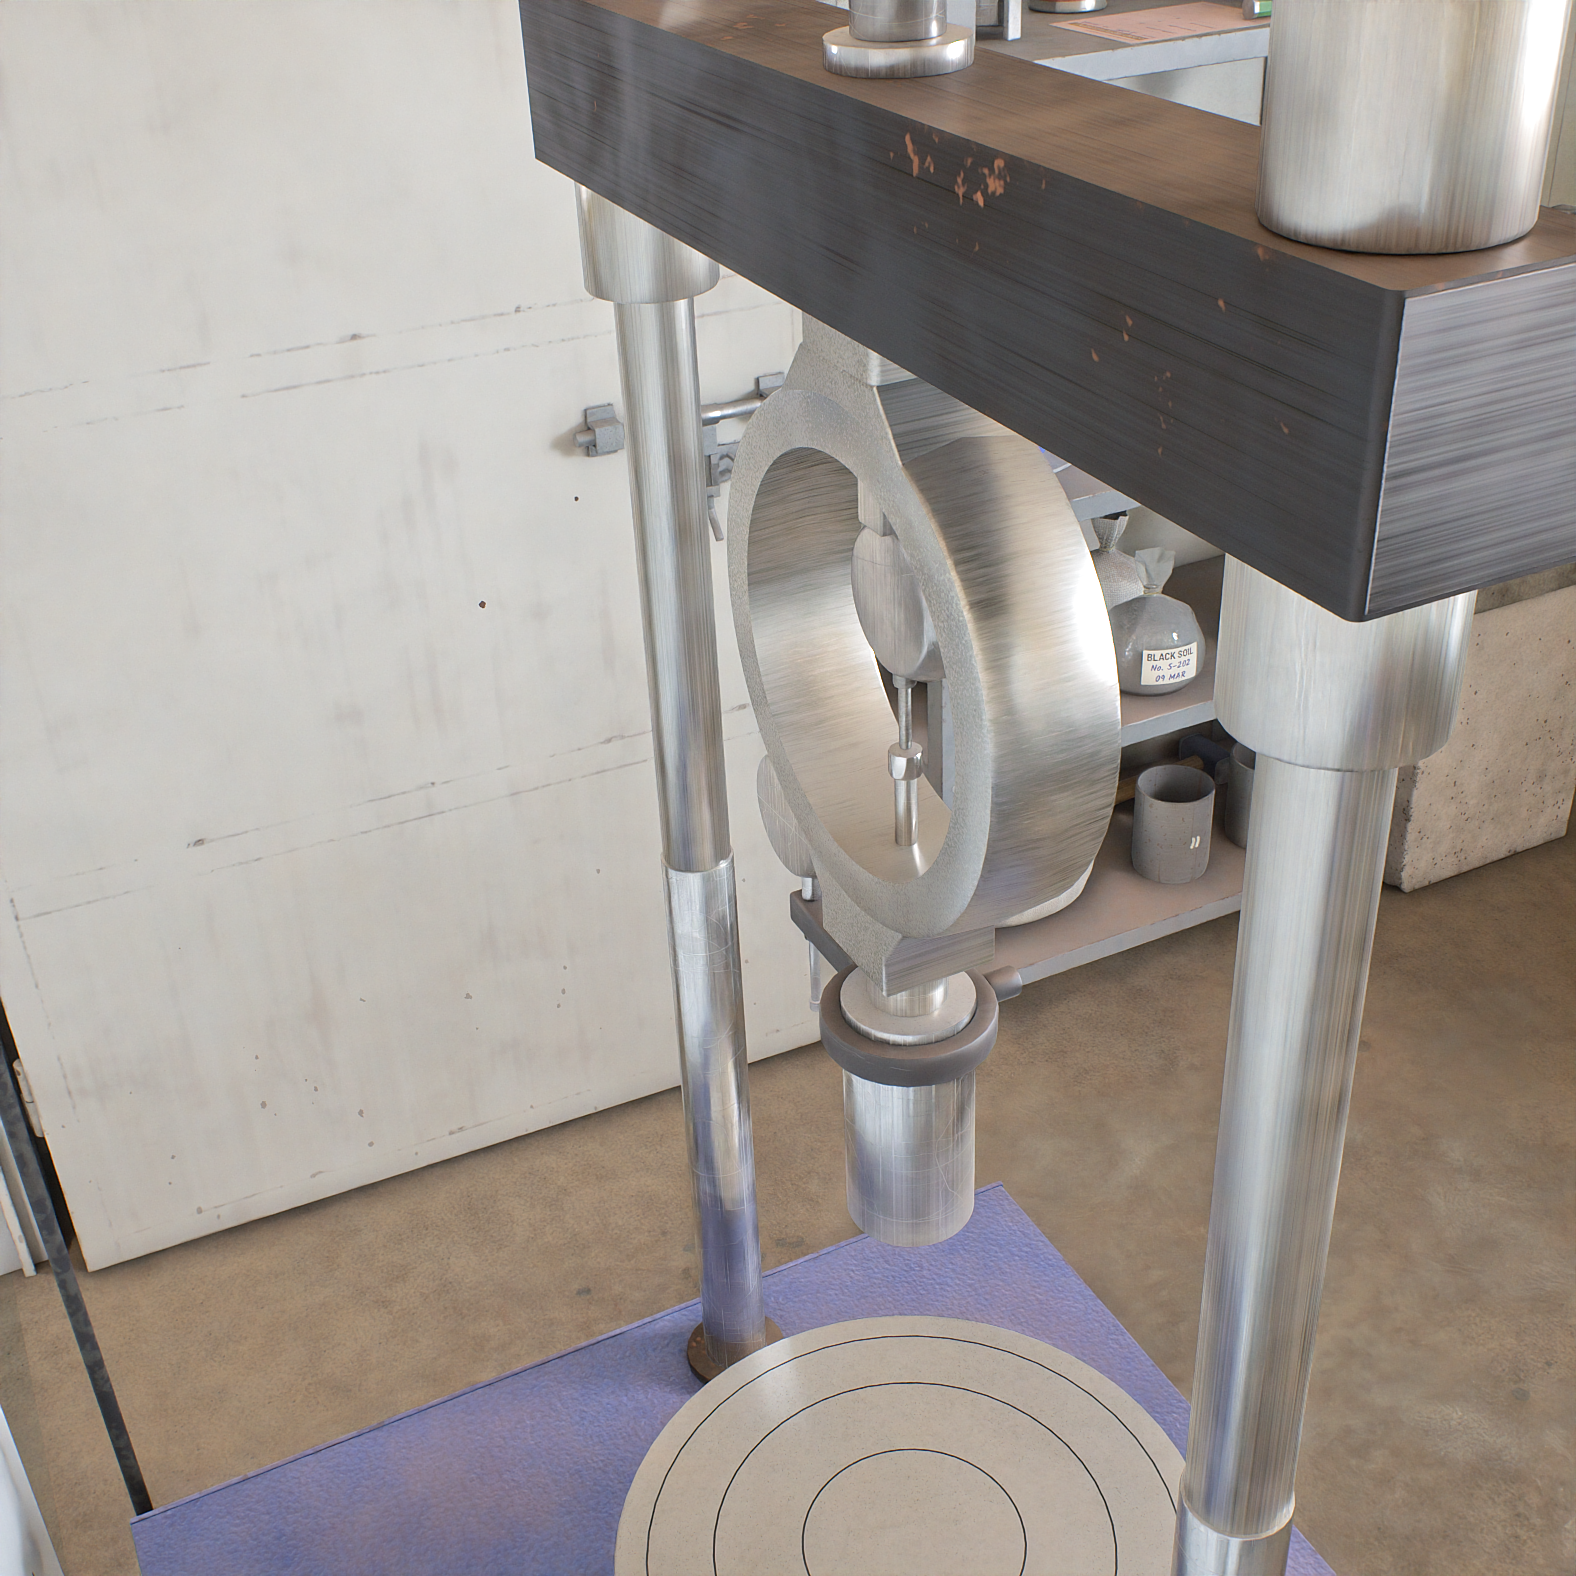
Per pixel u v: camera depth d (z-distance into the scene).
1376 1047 2.489
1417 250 0.350
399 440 1.907
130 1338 2.143
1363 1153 2.319
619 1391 1.030
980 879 0.566
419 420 1.906
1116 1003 2.590
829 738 0.687
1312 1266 0.501
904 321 0.499
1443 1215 2.224
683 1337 1.061
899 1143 0.701
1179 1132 2.365
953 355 0.480
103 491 1.810
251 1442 2.011
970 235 0.458
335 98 1.733
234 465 1.850
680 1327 1.067
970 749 0.547
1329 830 0.428
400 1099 2.287
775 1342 1.046
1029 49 1.933
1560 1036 2.493
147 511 1.836
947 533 0.533
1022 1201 2.272
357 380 1.861
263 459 1.859
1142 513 2.680
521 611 2.052
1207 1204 2.255
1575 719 2.771
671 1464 0.895
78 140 1.662
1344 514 0.361
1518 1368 2.027
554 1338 2.118
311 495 1.896
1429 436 0.353
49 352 1.732
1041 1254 1.104
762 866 2.352
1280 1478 0.544
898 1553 0.849
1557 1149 2.311
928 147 0.464
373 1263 2.228
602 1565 0.937
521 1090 2.358
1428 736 0.408
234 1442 2.012
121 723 1.924
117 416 1.783
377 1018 2.219
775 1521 0.866
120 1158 2.162
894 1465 0.890
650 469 0.765
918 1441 0.901
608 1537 0.951
